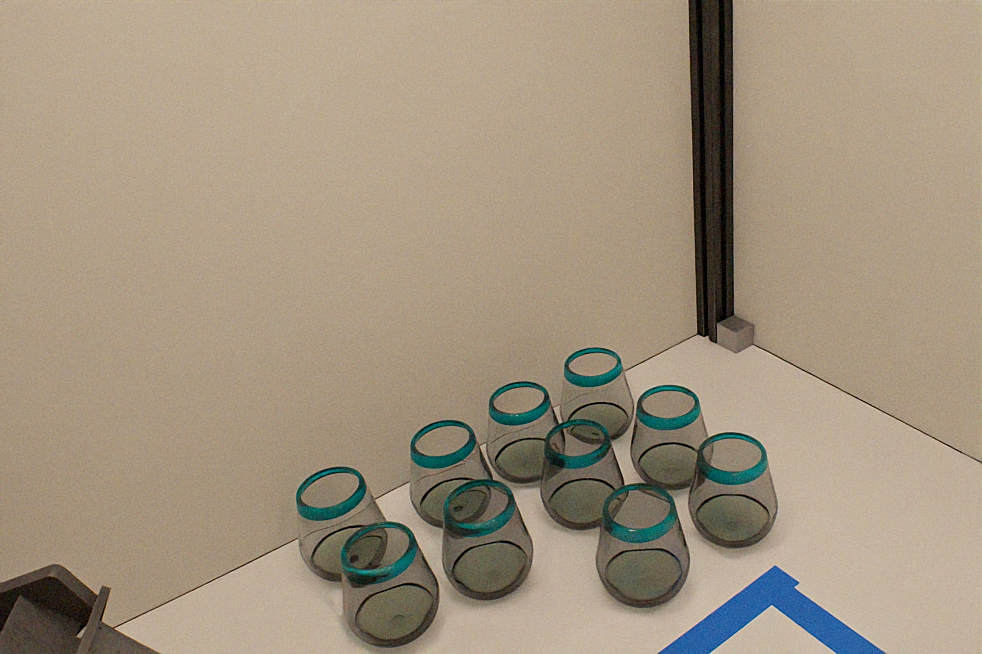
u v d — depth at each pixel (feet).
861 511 3.289
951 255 3.245
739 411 3.874
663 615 2.951
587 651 2.851
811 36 3.411
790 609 2.925
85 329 2.689
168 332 2.852
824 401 3.886
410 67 3.052
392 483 3.605
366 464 3.496
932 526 3.189
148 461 2.951
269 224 2.937
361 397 3.378
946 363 3.433
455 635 2.950
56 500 2.795
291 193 2.947
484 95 3.262
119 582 3.021
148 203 2.684
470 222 3.409
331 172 3.006
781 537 3.211
